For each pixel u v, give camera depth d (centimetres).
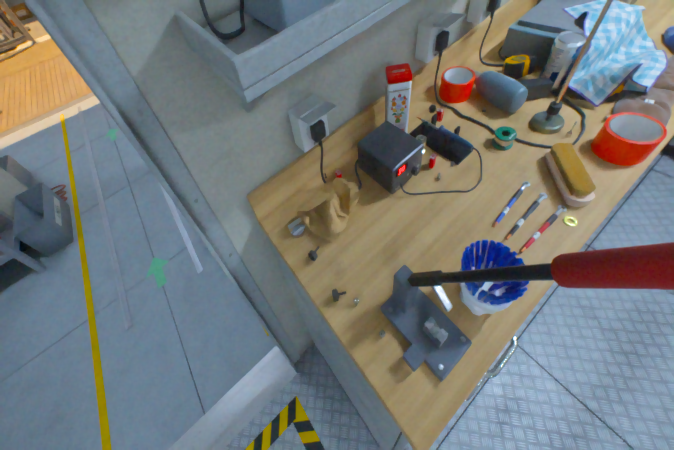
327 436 125.0
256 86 34.3
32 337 179.0
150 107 49.0
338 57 69.0
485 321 53.8
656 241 149.2
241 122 61.1
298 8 36.9
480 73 89.7
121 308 179.8
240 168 66.7
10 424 152.0
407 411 48.0
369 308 58.9
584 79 79.2
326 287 63.1
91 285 194.1
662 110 72.4
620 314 133.4
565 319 135.4
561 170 66.6
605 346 127.4
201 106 54.2
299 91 66.6
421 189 73.9
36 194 229.5
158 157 53.3
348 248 67.7
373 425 91.3
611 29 82.7
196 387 146.8
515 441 114.4
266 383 140.7
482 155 76.9
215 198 66.4
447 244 64.0
